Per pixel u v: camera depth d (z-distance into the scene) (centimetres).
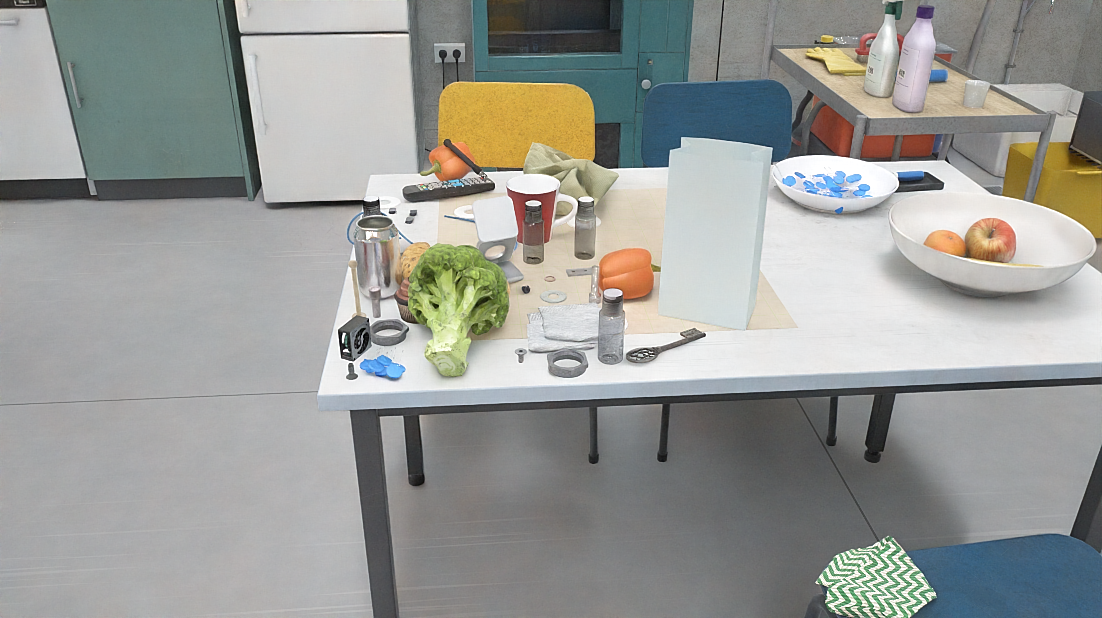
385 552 133.3
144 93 348.7
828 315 135.0
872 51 244.6
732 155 128.3
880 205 172.8
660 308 134.1
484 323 127.8
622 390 119.6
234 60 349.4
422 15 399.8
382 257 135.1
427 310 122.7
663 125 230.3
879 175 177.1
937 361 123.8
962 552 131.5
